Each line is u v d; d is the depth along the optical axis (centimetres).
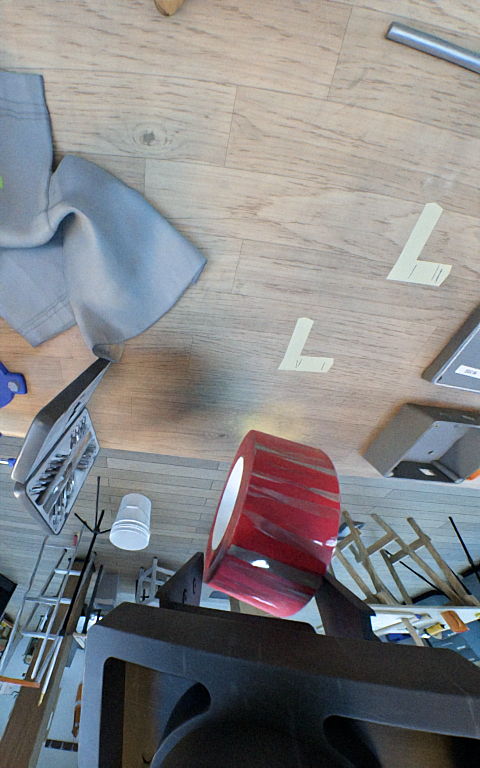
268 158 16.2
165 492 179.8
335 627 8.7
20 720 161.5
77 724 332.6
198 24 12.6
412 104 13.7
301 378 26.8
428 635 136.7
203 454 35.3
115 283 20.2
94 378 21.0
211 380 27.8
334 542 10.1
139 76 14.2
